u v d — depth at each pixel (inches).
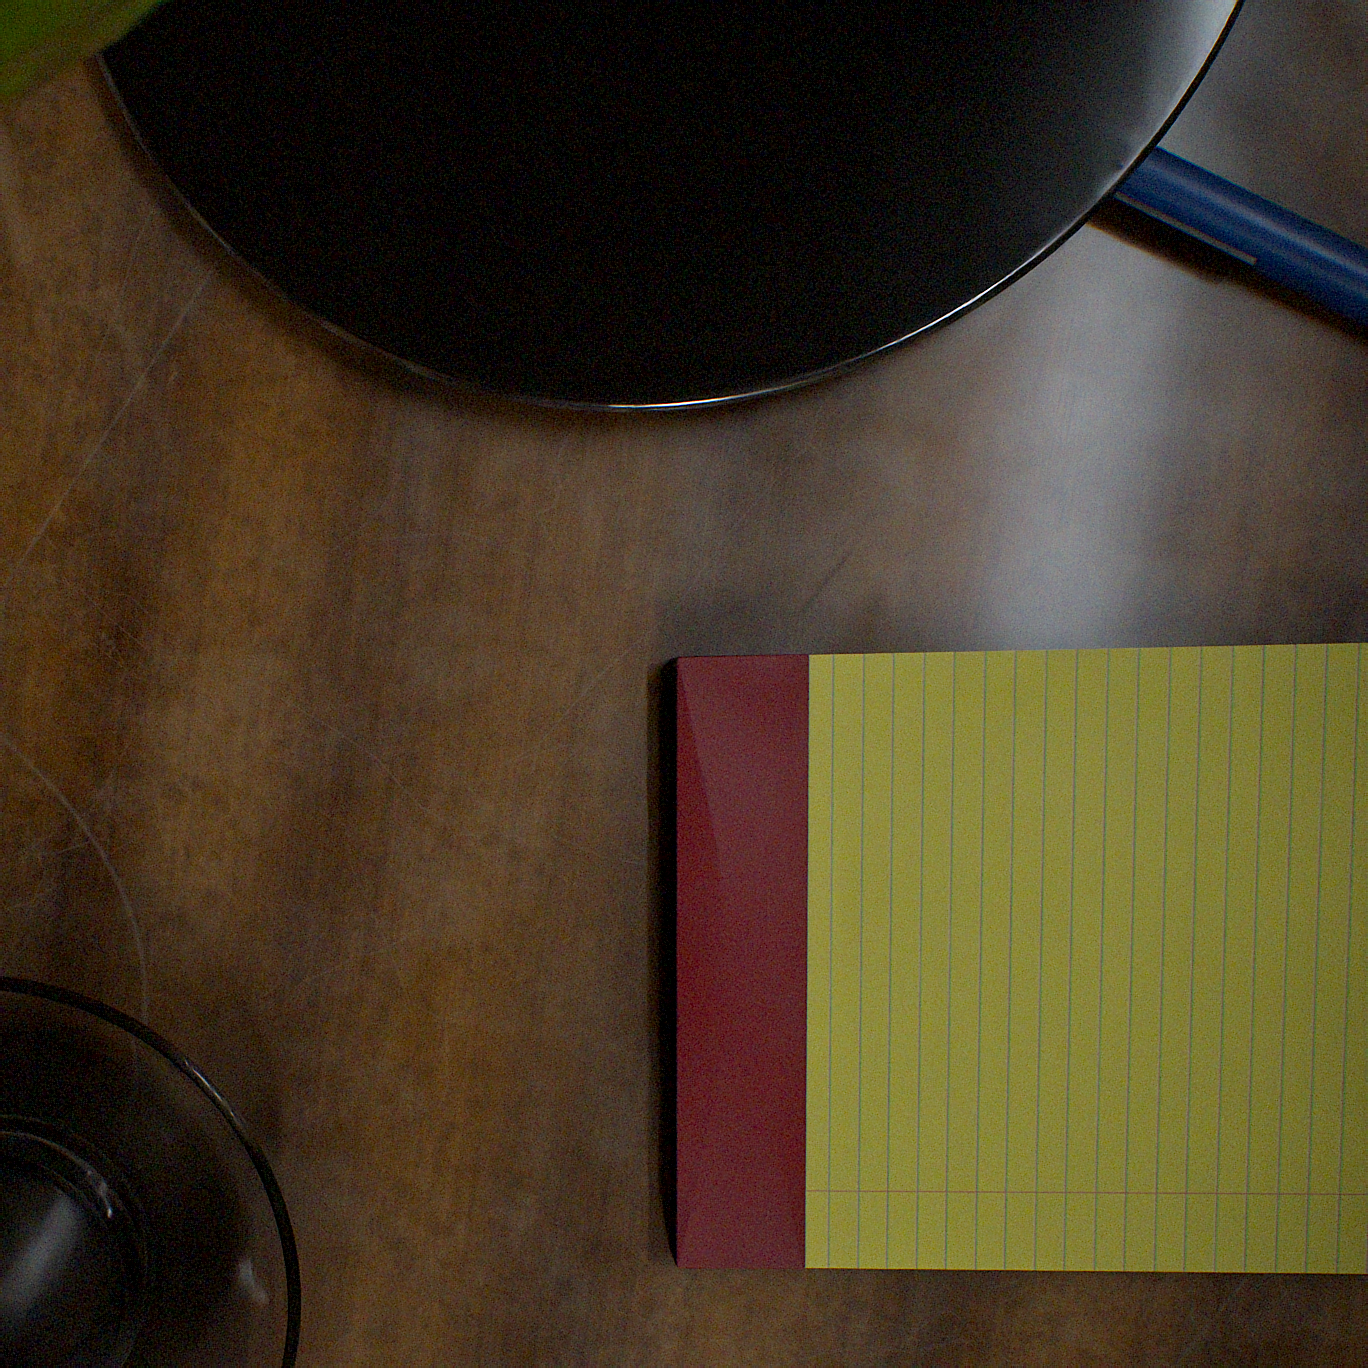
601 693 10.06
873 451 9.80
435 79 9.51
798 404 9.81
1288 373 9.56
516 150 9.47
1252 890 9.53
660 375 9.44
